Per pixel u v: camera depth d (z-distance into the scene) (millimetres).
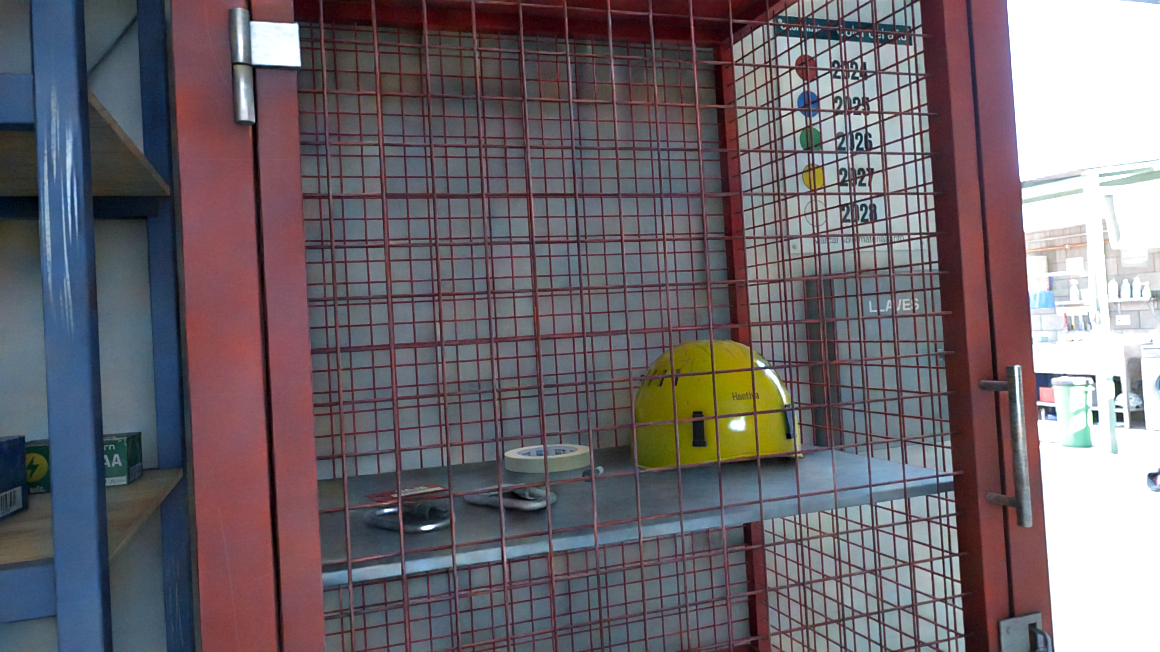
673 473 970
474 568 1154
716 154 1345
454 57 1208
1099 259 6957
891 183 1454
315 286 1130
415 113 1186
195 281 561
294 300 583
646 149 698
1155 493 5486
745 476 926
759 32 1382
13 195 963
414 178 1181
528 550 693
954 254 791
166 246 1022
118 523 703
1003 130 804
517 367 1184
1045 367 9028
